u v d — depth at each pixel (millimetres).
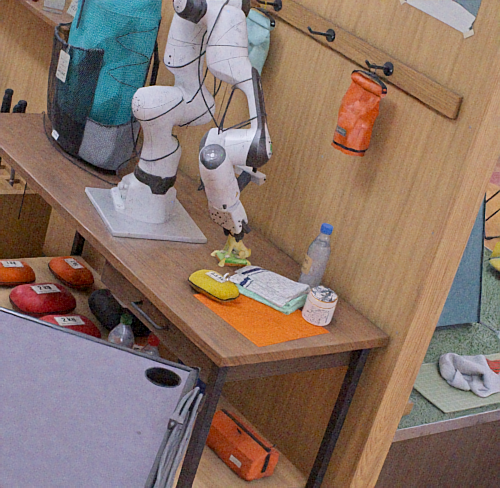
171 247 3575
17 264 4253
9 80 5034
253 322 3290
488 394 3929
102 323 4132
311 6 3637
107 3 3779
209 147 3276
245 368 3248
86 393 2157
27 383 2133
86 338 2324
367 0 3460
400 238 3402
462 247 3352
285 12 3696
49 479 1906
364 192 3502
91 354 2280
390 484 3706
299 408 3748
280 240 3785
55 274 4363
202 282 3338
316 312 3357
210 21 3336
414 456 3709
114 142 3855
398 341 3418
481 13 3147
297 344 3248
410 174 3364
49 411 2075
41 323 2326
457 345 4225
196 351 3215
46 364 2206
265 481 3596
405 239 3388
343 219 3571
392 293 3433
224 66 3313
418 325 3402
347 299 3571
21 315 2329
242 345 3161
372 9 3446
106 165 3902
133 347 3958
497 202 7194
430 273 3323
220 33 3307
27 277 4239
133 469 1991
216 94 3613
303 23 3637
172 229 3652
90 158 3913
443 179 3273
